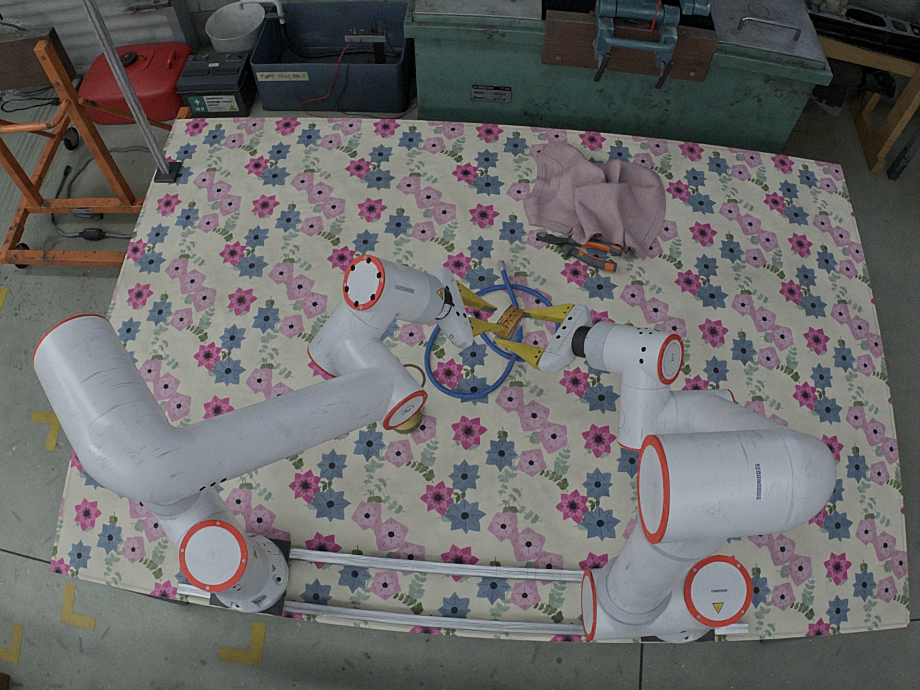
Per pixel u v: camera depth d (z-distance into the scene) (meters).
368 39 2.385
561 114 1.874
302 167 1.654
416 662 1.833
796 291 1.512
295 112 2.670
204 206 1.610
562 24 1.556
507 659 1.837
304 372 1.429
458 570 1.244
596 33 1.570
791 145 2.620
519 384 1.418
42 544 1.943
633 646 1.845
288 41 2.673
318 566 1.264
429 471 1.343
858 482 1.319
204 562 1.033
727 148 1.689
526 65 1.721
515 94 1.820
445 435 1.374
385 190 1.622
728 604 1.003
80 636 1.826
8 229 2.463
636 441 1.093
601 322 1.142
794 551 1.264
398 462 1.351
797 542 1.271
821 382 1.416
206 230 1.580
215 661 1.819
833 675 1.774
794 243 1.568
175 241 1.569
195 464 0.735
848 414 1.384
